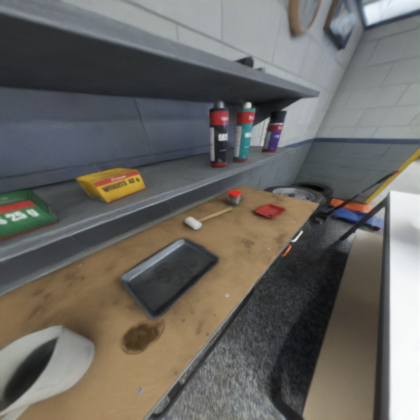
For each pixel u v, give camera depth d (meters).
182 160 0.633
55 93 0.356
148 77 0.288
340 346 0.739
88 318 0.414
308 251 1.531
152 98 0.501
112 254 0.622
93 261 0.593
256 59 0.710
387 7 2.913
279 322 1.001
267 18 0.639
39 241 0.215
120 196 0.308
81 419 0.269
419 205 0.984
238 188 1.197
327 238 1.687
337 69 1.427
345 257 1.446
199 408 0.710
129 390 0.297
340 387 0.626
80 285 0.503
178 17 0.438
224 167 0.501
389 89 1.496
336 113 1.831
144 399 0.286
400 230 0.777
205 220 0.815
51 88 0.329
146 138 0.552
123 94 0.419
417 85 1.390
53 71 0.238
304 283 1.233
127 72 0.257
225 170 0.468
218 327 0.385
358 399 0.597
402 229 0.783
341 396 0.606
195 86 0.370
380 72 1.471
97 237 0.620
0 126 0.328
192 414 0.696
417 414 0.297
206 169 0.488
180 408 0.712
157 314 0.410
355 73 1.568
